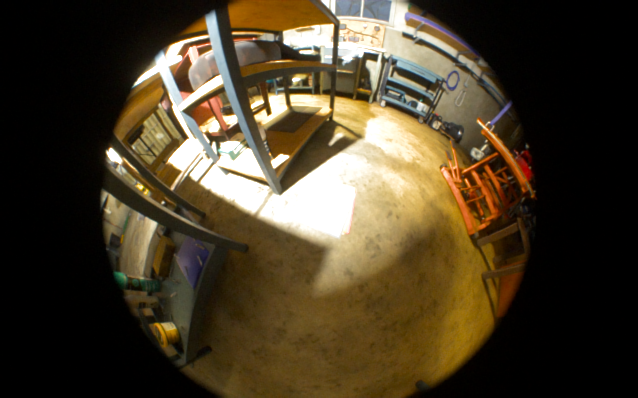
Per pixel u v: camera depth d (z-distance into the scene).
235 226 0.464
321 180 0.579
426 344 0.156
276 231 0.461
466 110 0.653
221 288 0.323
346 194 0.539
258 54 0.163
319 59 0.421
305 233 0.460
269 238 0.446
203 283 0.202
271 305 0.318
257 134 0.276
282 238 0.448
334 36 0.293
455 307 0.213
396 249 0.419
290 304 0.326
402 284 0.344
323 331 0.274
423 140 0.913
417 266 0.373
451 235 0.422
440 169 0.688
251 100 0.793
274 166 0.472
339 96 1.475
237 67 0.112
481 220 0.441
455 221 0.462
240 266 0.382
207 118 0.833
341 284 0.365
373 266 0.393
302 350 0.226
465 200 0.470
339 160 0.658
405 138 0.868
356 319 0.294
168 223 0.113
